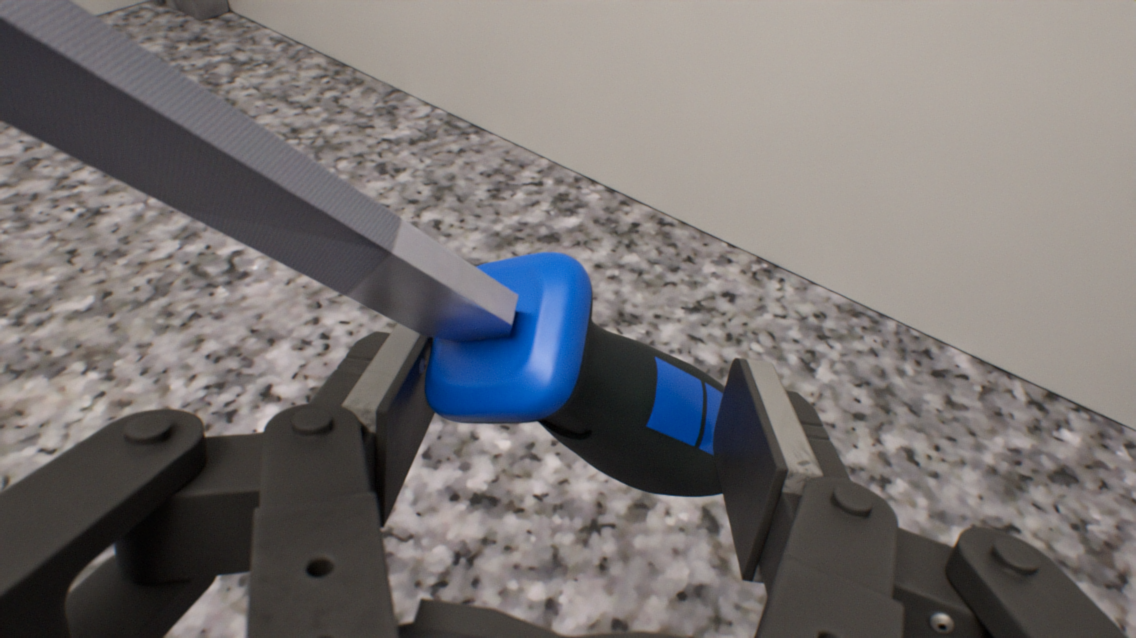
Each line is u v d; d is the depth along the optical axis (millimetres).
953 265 426
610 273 486
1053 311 406
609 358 121
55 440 363
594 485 366
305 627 58
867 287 470
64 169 526
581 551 339
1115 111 336
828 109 417
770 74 426
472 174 560
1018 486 384
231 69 653
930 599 84
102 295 438
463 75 586
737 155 472
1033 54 342
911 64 376
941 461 392
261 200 78
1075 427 417
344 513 70
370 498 73
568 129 550
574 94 526
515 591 323
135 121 67
